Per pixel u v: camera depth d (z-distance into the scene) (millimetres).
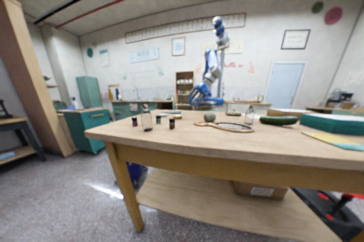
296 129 352
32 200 719
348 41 1758
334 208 531
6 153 1029
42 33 2642
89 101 3436
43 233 531
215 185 682
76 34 3088
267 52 2202
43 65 2786
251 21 2082
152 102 2774
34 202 705
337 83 1947
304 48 1981
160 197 592
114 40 2975
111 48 3085
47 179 946
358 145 202
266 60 2260
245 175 282
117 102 3064
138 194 605
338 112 1666
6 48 947
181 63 2765
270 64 2265
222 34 783
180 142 250
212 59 554
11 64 1015
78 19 2475
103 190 883
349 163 162
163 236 578
